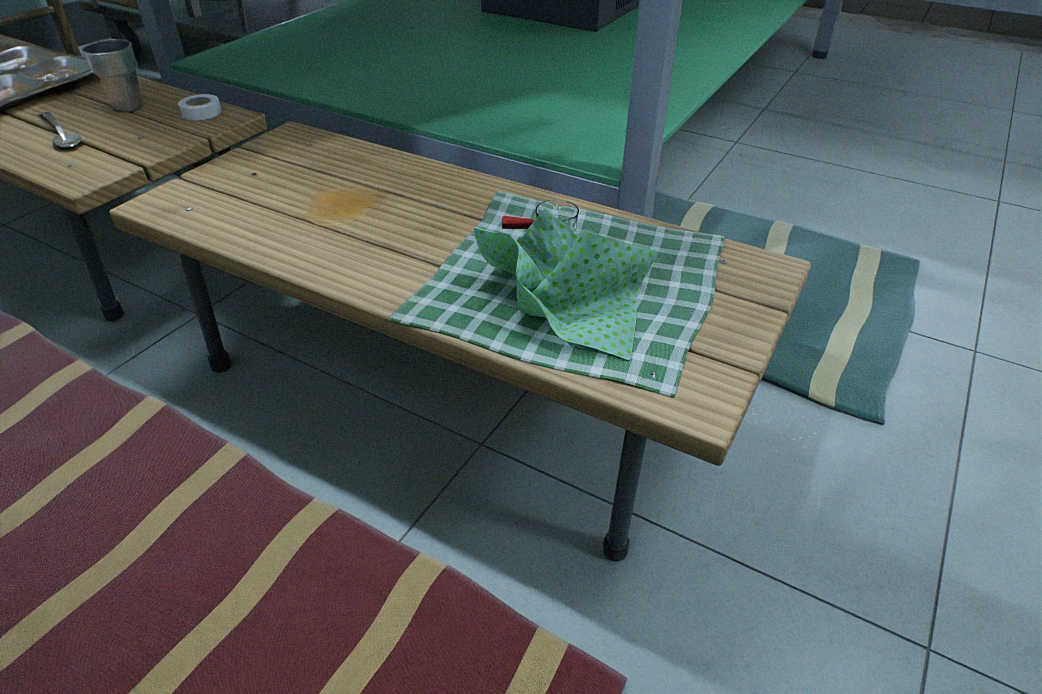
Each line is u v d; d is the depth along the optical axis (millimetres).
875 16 2454
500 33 1545
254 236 871
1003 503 875
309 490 887
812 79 1988
